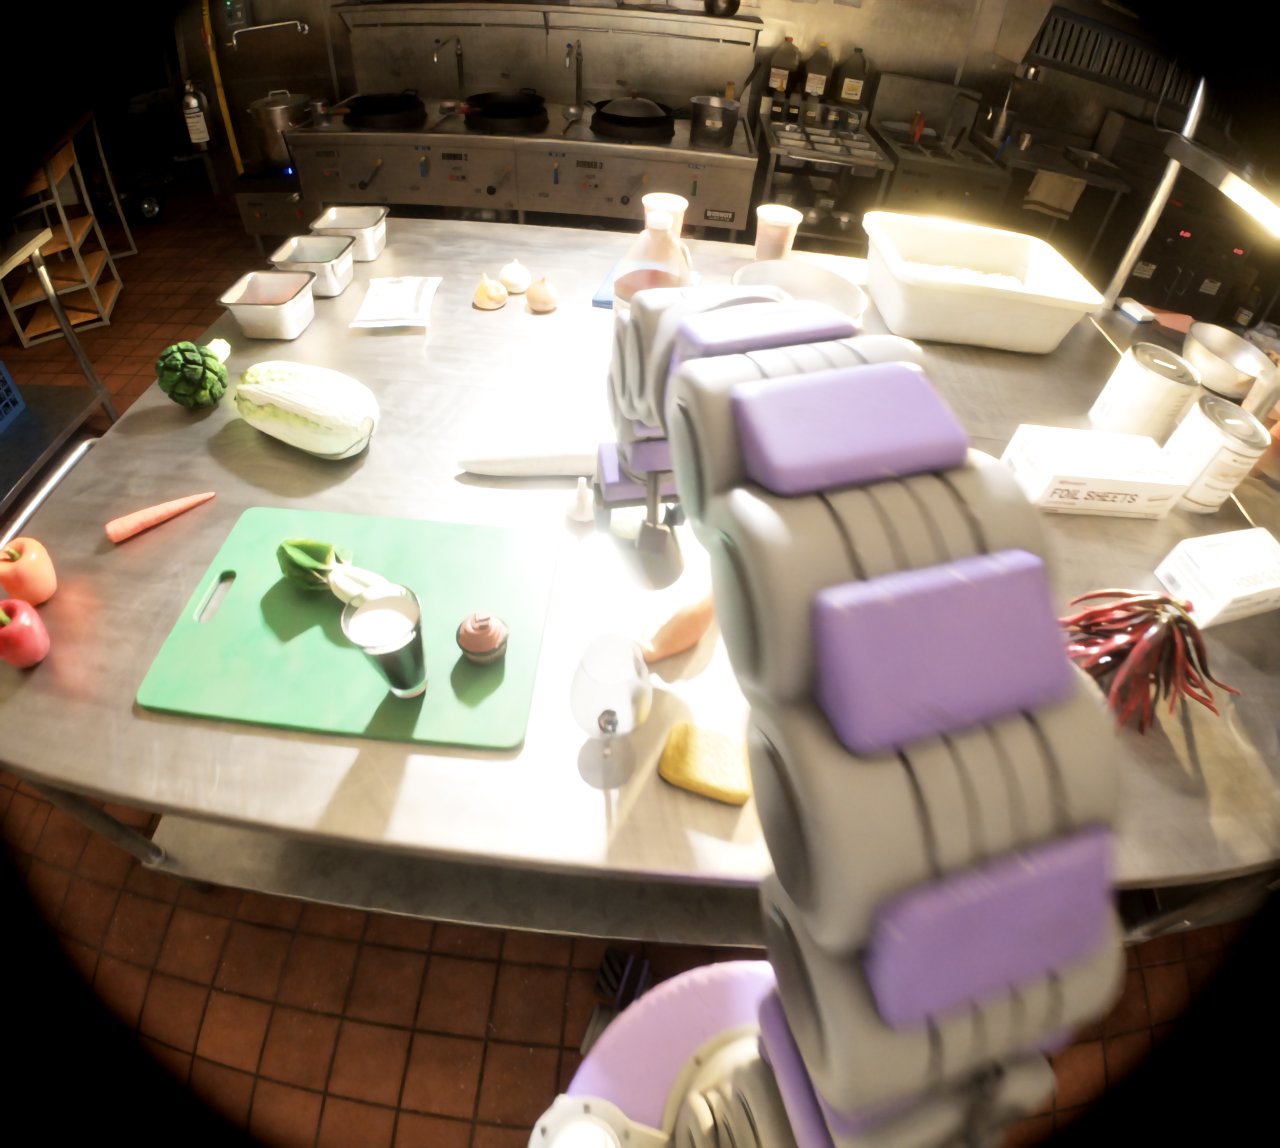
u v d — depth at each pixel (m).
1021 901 0.156
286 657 0.768
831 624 0.166
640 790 0.706
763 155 3.648
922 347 1.452
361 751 0.709
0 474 1.852
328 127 2.920
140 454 1.018
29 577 0.749
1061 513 1.088
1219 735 0.793
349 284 1.467
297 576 0.810
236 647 0.771
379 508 0.972
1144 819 0.709
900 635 0.166
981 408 1.296
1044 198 3.074
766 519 0.183
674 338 0.291
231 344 1.264
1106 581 0.982
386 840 0.646
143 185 3.780
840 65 3.248
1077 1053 1.213
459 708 0.743
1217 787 0.739
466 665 0.783
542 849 0.655
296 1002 1.211
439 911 1.163
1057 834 0.166
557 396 1.206
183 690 0.723
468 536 0.929
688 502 0.248
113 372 2.687
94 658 0.750
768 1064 0.305
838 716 0.164
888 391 0.209
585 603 0.878
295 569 0.812
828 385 0.210
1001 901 0.155
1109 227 3.261
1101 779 0.164
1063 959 0.162
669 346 0.292
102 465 0.993
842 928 0.159
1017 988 0.169
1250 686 0.853
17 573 0.735
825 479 0.189
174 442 1.044
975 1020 0.166
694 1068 0.484
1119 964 0.174
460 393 1.190
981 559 0.177
